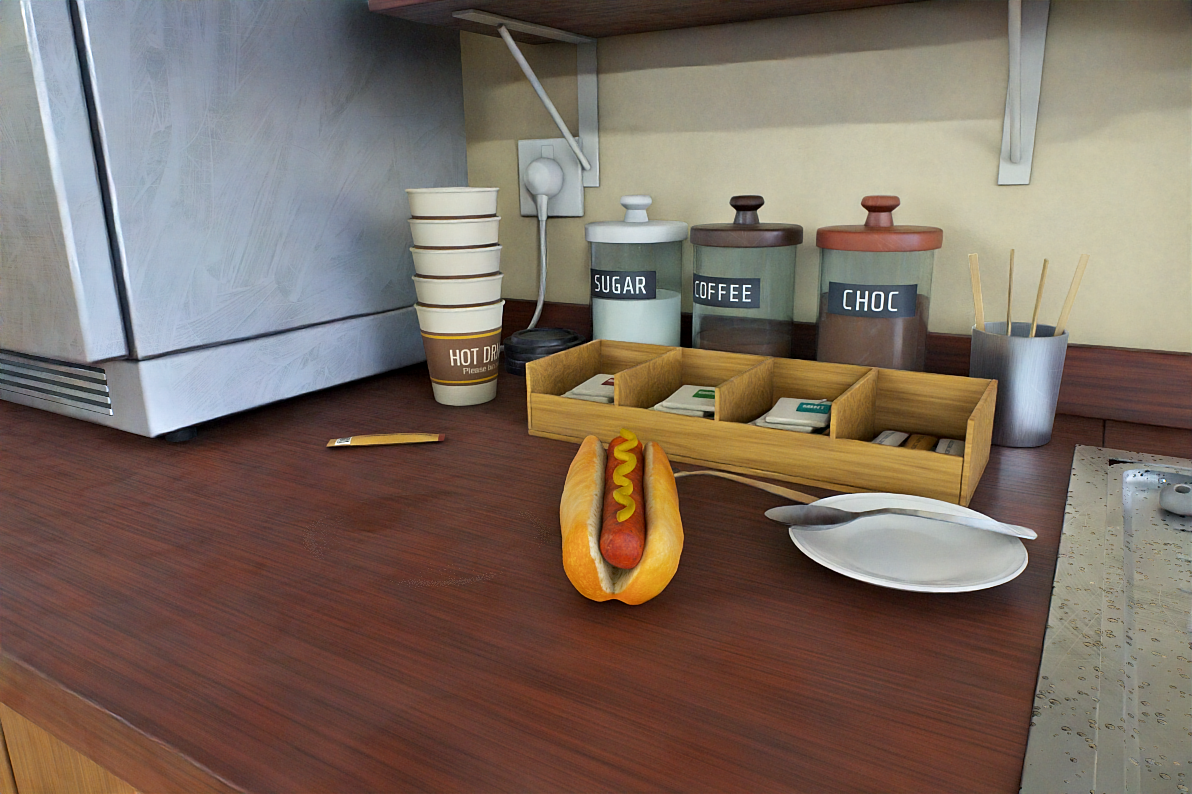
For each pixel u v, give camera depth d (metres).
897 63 0.715
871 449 0.522
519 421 0.704
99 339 0.581
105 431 0.694
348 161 0.749
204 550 0.469
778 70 0.769
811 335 0.795
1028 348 0.595
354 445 0.639
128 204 0.586
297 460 0.615
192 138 0.621
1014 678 0.340
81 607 0.408
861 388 0.578
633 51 0.839
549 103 0.813
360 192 0.765
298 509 0.525
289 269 0.709
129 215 0.588
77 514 0.522
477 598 0.411
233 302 0.667
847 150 0.753
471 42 0.939
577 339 0.880
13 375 0.716
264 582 0.431
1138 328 0.668
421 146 0.824
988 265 0.715
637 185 0.872
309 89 0.704
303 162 0.708
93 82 0.558
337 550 0.466
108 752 0.335
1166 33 0.616
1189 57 0.612
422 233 0.708
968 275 0.725
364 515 0.514
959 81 0.694
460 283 0.712
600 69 0.863
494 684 0.342
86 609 0.406
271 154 0.680
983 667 0.348
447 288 0.713
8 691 0.378
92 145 0.562
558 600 0.408
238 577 0.437
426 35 0.812
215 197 0.642
